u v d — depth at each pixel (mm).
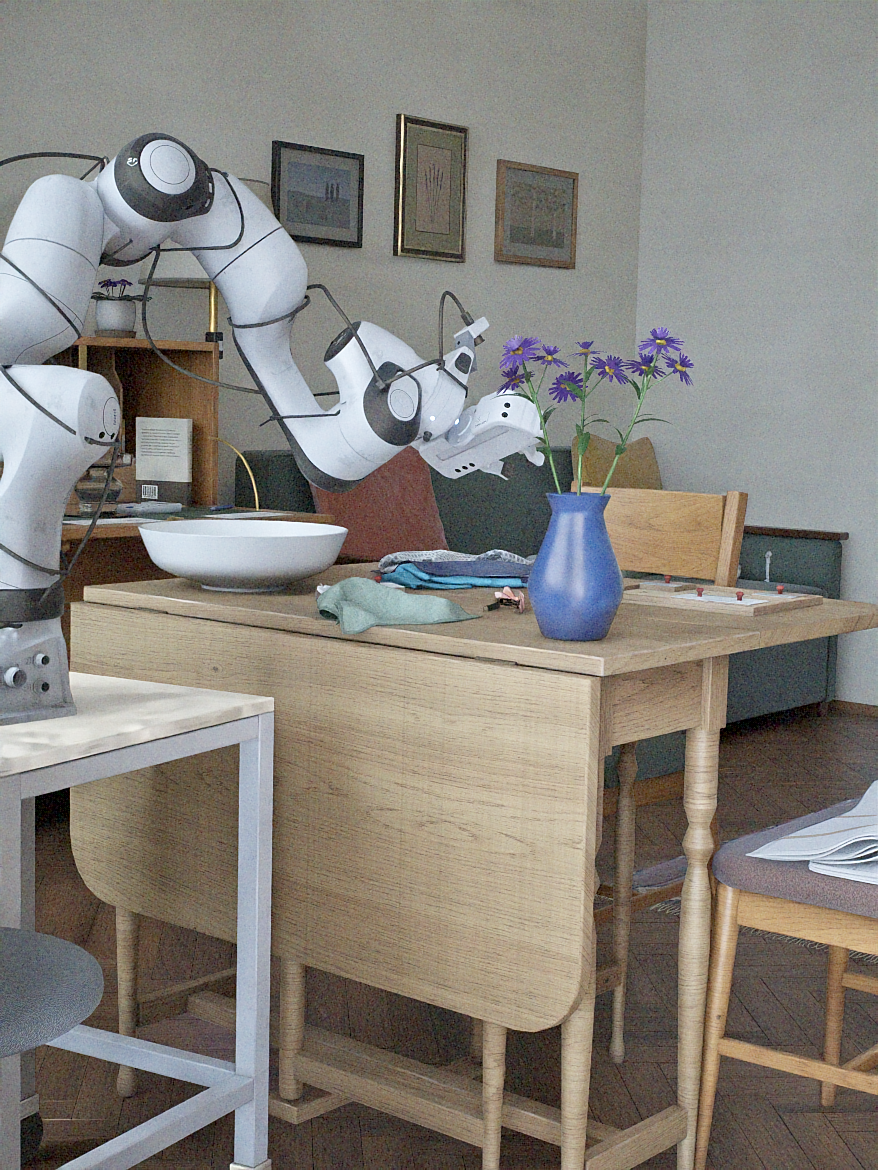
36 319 2037
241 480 4963
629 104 6373
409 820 2174
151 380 4541
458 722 2114
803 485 6132
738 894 2337
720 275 6286
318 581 2715
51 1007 1233
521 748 2056
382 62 5394
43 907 3602
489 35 5759
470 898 2120
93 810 2560
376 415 2221
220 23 4897
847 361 5997
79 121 4569
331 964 2275
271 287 2200
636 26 6364
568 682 2007
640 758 2947
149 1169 2414
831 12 5951
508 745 2068
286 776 2305
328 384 5339
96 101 4604
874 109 5876
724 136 6239
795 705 5767
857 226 5942
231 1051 2849
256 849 2170
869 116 5889
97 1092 2671
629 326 6493
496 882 2093
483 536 5632
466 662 2101
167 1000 2692
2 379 1993
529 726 2046
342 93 5277
